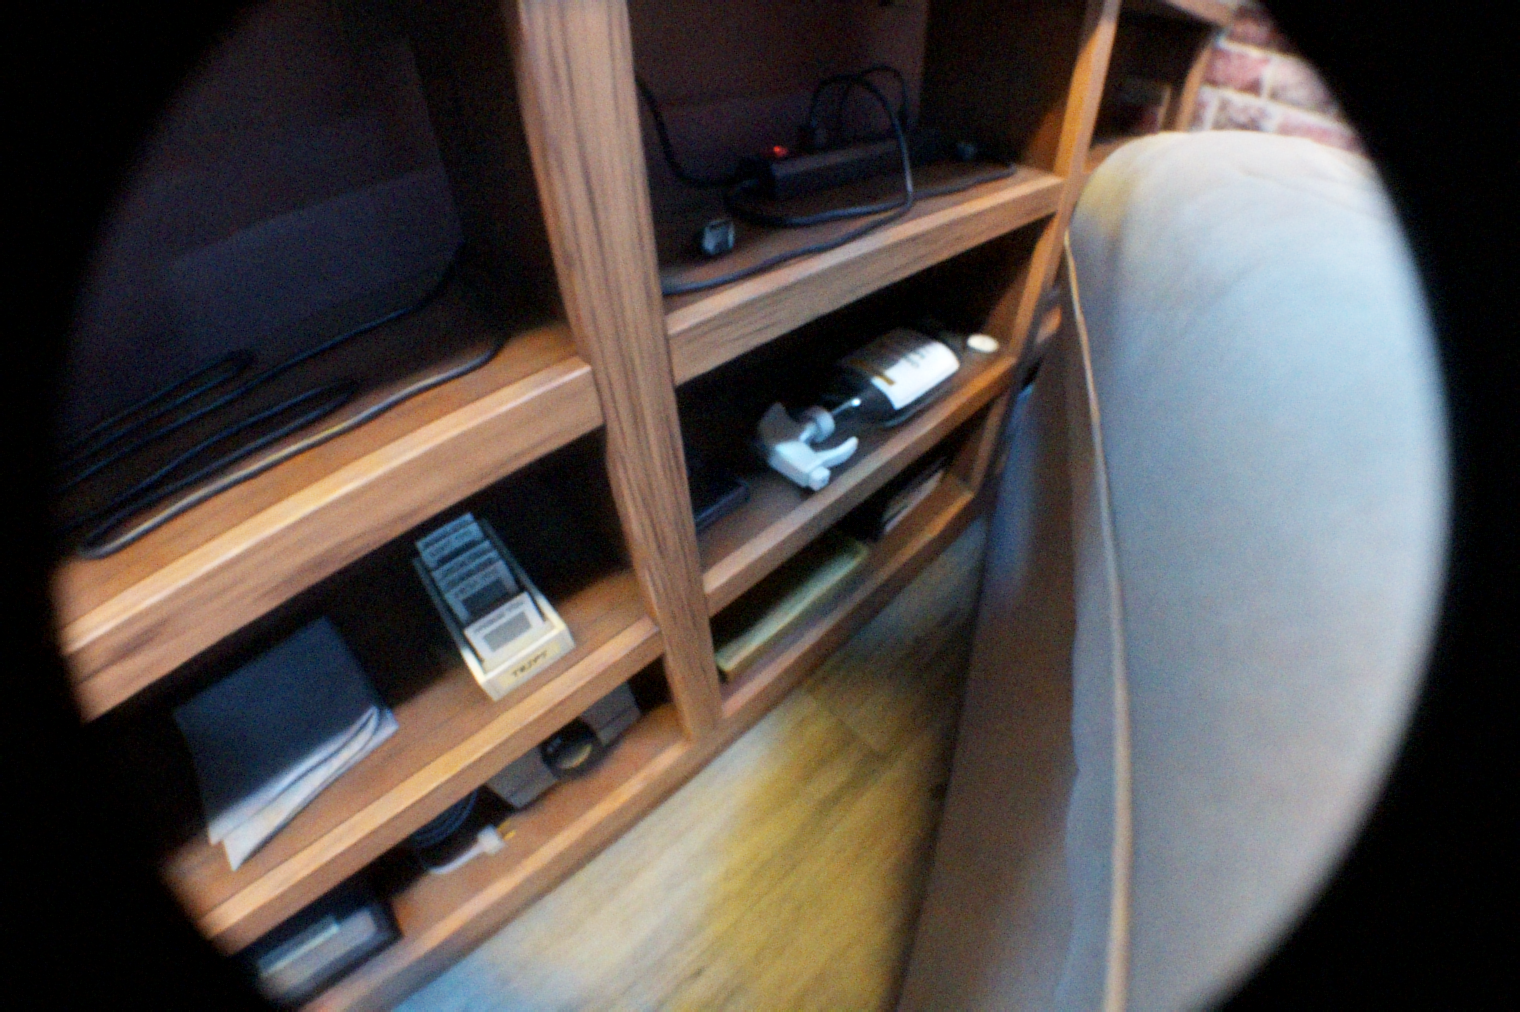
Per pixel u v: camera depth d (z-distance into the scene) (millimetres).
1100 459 252
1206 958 87
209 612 189
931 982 336
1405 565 83
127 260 262
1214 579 137
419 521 244
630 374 287
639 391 297
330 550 218
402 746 358
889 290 871
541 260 288
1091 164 600
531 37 172
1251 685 109
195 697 350
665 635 439
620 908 555
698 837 613
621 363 280
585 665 407
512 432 257
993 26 511
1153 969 101
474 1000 478
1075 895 165
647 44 426
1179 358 194
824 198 462
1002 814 333
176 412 268
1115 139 755
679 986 497
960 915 330
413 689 391
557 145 201
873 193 473
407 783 338
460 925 463
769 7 477
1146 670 160
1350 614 90
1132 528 201
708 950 523
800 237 389
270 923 284
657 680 630
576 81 191
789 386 651
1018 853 279
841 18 536
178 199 268
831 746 689
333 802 325
